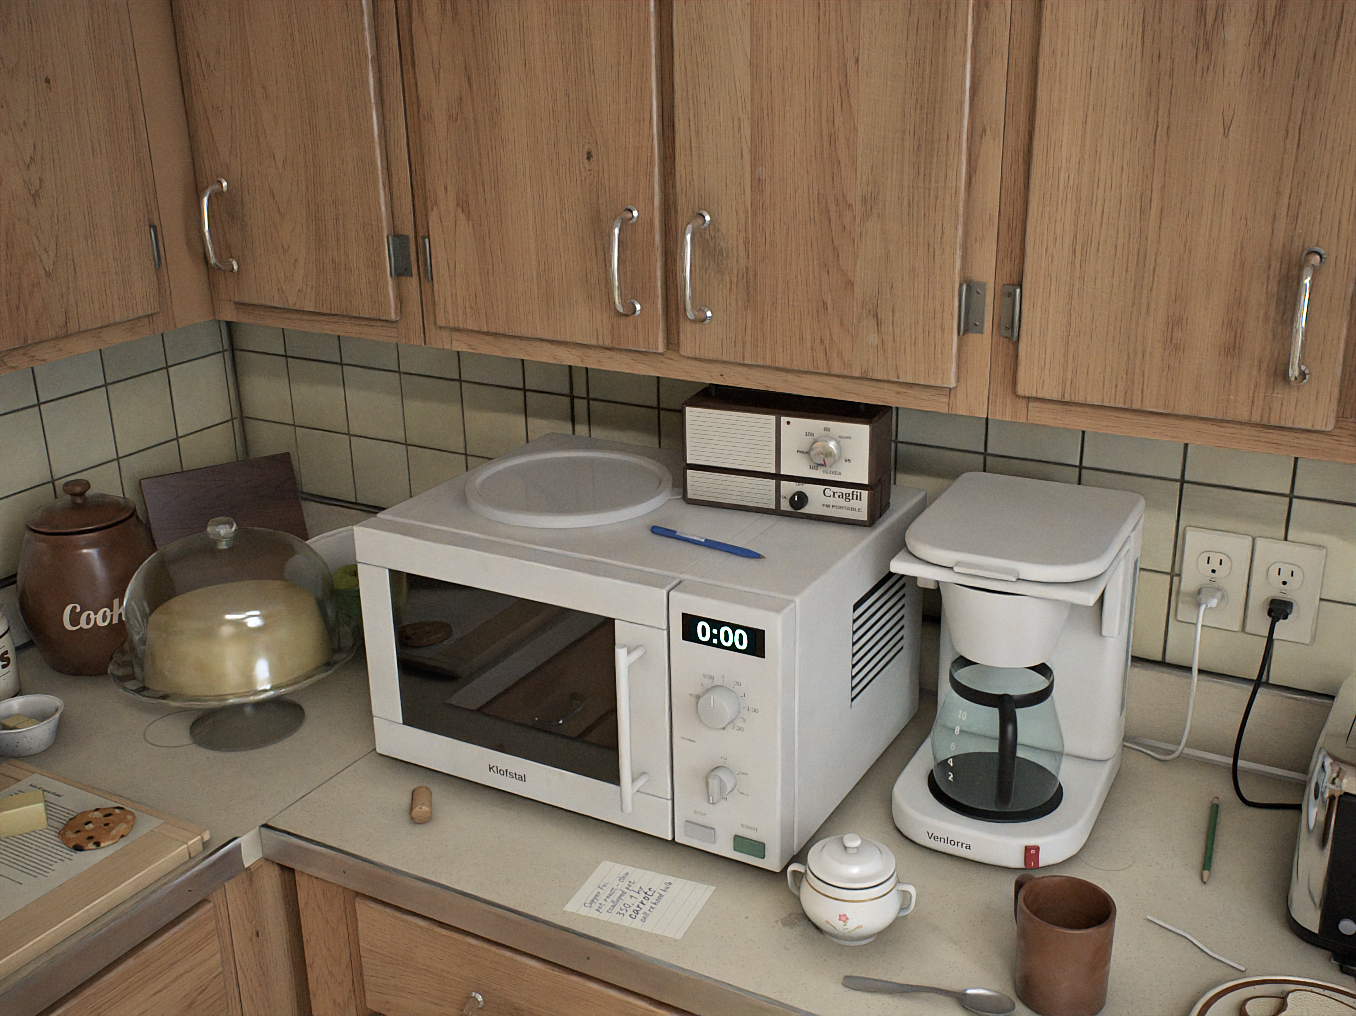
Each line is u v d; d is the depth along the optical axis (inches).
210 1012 62.15
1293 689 63.07
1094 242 49.10
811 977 51.73
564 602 57.72
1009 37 49.09
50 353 64.49
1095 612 59.92
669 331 59.31
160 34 67.04
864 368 54.76
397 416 84.03
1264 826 60.29
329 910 63.41
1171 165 47.14
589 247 59.21
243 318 71.26
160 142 67.91
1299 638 61.92
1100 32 46.97
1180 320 48.50
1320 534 60.40
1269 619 62.29
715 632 54.41
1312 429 47.58
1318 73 44.29
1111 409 51.22
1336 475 59.37
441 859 59.14
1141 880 56.87
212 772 66.11
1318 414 47.28
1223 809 61.54
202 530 83.73
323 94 63.62
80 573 73.08
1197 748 65.55
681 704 56.35
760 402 61.70
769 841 56.28
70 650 74.27
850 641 59.38
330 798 63.76
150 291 67.90
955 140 50.37
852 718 60.99
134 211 66.46
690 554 58.21
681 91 54.99
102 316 65.80
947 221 51.40
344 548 82.43
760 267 55.62
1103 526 56.93
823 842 54.35
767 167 54.19
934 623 70.17
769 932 54.19
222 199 68.58
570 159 58.36
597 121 57.20
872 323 54.03
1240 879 56.84
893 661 64.22
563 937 54.57
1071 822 57.79
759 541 59.40
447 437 82.60
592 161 57.88
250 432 90.60
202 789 64.74
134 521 75.40
